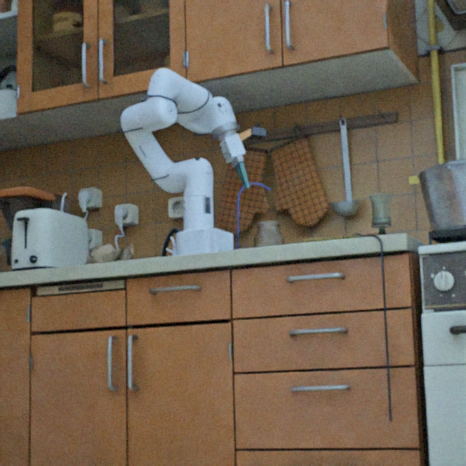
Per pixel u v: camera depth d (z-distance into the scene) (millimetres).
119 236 3127
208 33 2824
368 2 2625
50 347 2614
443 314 2143
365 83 2872
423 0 2924
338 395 2256
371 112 2937
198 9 2850
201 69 2817
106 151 3325
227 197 3052
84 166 3355
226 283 2419
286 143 2991
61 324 2609
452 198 2219
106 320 2551
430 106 2862
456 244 2177
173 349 2456
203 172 2653
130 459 2463
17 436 2618
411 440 2170
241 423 2349
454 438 2095
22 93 3083
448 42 2873
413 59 2833
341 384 2257
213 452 2369
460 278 2174
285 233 3001
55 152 3416
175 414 2427
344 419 2242
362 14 2627
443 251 2189
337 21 2655
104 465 2492
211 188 2671
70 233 2815
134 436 2467
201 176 2649
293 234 2989
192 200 2641
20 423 2620
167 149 3223
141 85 2897
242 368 2368
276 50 2722
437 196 2255
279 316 2513
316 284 2318
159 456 2430
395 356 2213
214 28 2818
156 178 2720
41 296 2679
